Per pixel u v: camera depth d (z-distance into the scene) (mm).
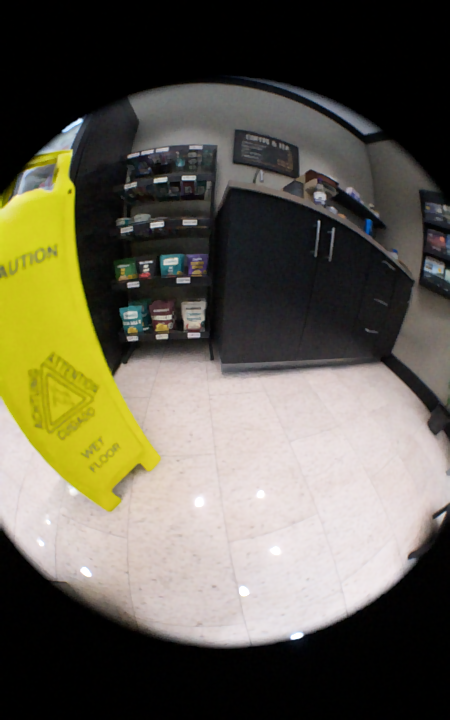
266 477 462
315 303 716
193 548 260
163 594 110
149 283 733
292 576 164
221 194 781
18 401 123
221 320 785
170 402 730
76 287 215
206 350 1153
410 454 379
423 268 488
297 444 567
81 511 249
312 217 479
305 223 497
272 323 747
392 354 1048
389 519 192
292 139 430
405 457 381
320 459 499
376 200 650
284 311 721
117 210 604
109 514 285
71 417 231
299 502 374
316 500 369
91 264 533
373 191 602
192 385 840
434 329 530
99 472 281
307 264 604
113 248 702
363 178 536
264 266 598
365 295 714
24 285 110
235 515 356
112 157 277
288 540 272
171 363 996
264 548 261
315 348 871
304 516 330
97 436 287
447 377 401
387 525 176
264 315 720
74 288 212
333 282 660
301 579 146
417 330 728
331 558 178
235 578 183
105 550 176
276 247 556
